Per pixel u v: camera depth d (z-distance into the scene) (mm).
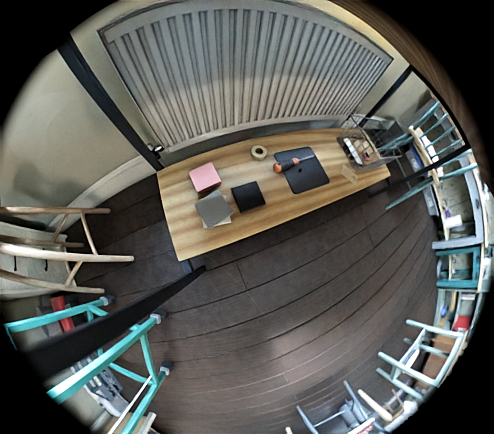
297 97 419
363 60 192
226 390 486
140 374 463
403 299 601
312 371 519
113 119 198
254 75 300
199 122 427
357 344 549
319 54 219
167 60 178
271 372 522
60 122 152
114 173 526
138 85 203
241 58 233
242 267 624
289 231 660
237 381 505
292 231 660
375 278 630
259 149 473
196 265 617
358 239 668
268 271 625
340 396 440
